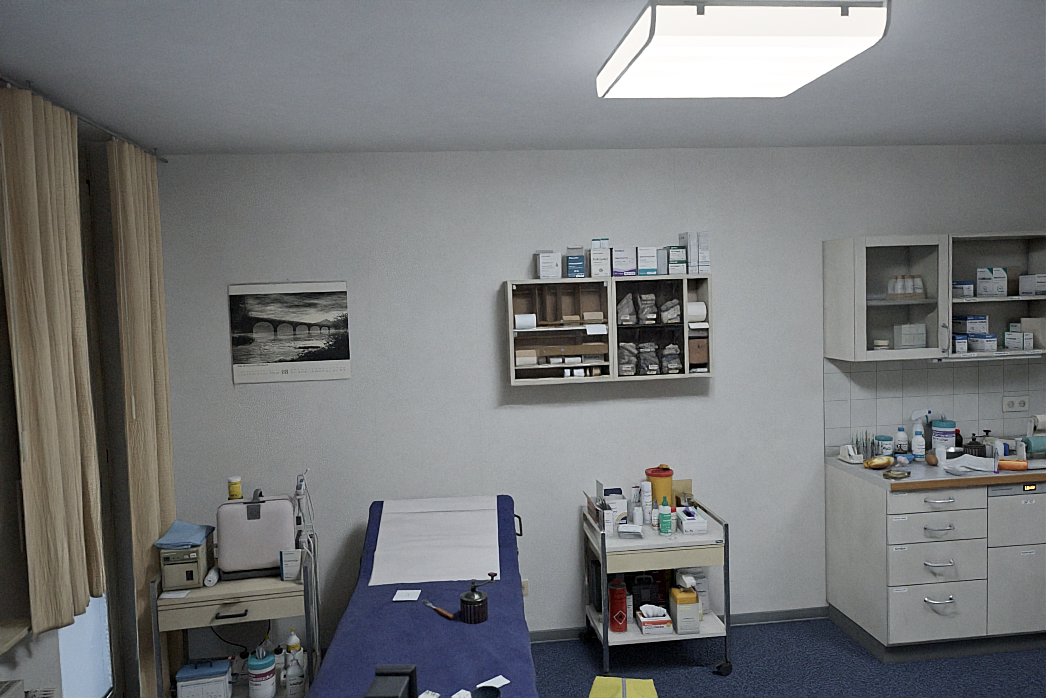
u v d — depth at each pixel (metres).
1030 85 2.830
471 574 3.145
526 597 3.889
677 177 3.853
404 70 2.380
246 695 3.177
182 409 3.644
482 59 2.297
